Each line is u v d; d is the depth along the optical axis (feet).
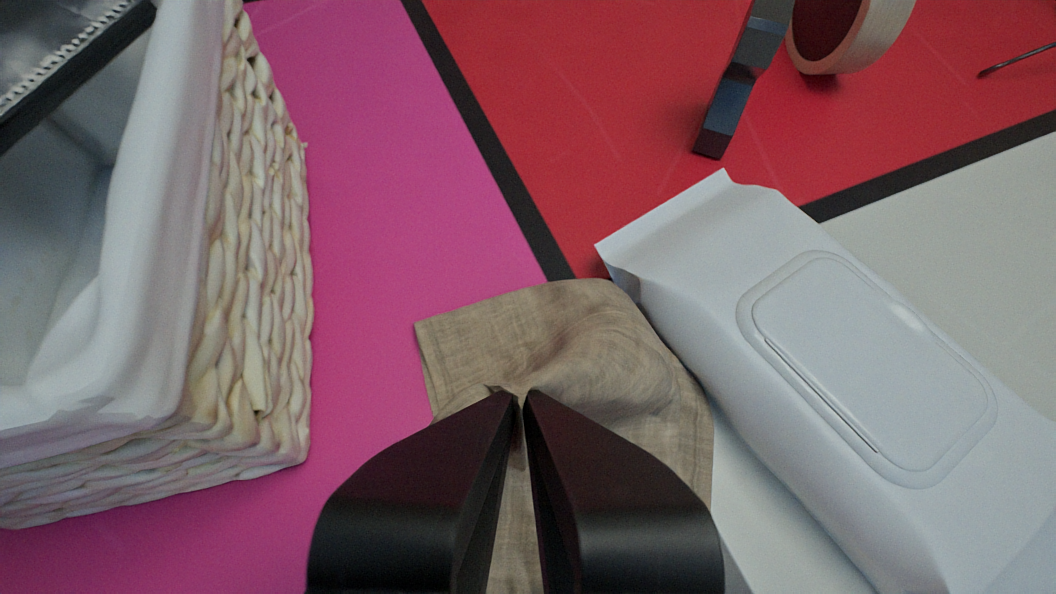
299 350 0.794
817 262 0.796
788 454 0.707
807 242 0.831
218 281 0.573
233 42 0.752
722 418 0.834
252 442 0.595
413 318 0.912
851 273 0.788
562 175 1.087
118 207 0.435
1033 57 1.324
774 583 0.719
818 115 1.197
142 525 0.737
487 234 1.006
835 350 0.722
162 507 0.750
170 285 0.454
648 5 1.400
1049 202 1.080
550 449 0.301
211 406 0.511
